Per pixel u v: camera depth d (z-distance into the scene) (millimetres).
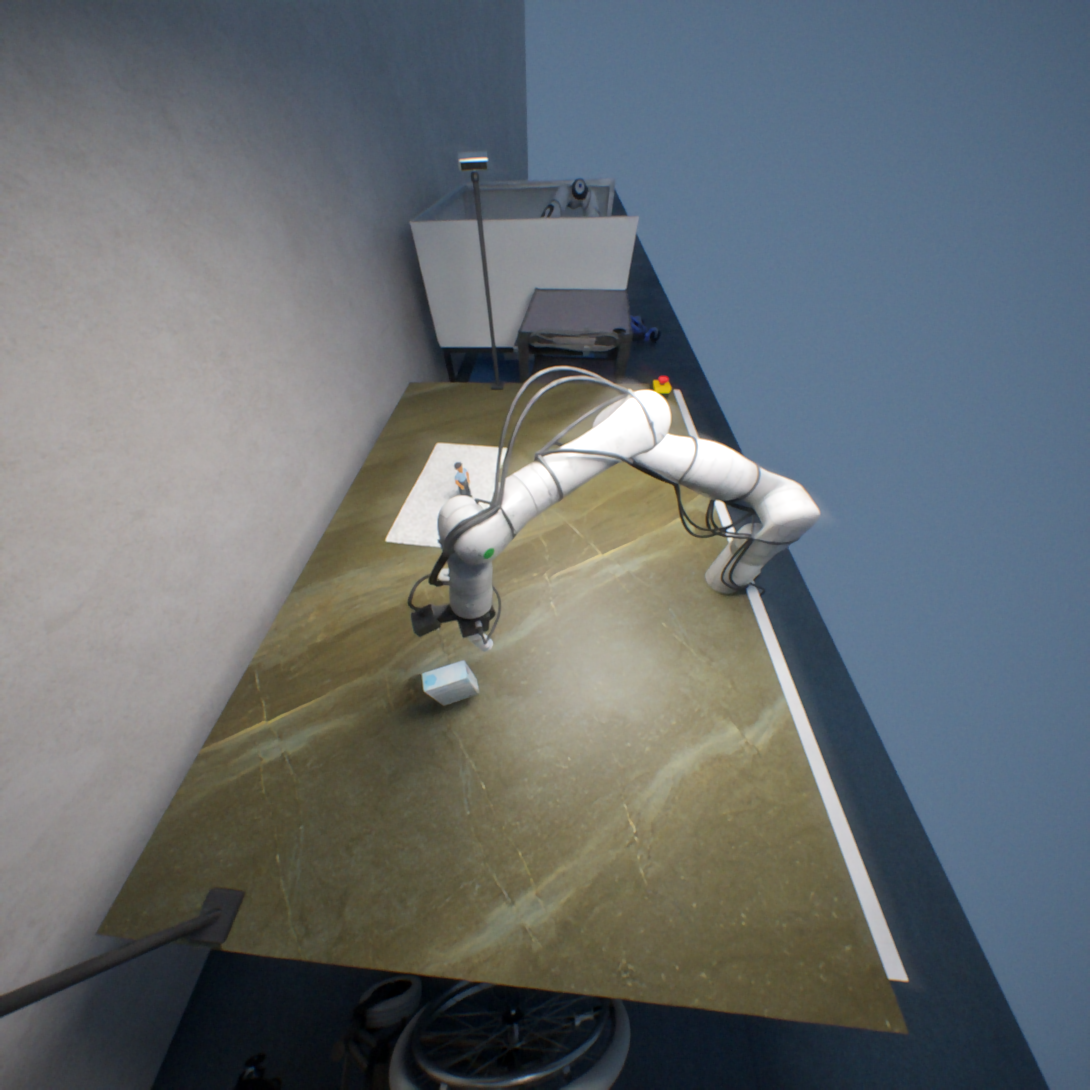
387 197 2020
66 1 716
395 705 736
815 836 588
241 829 615
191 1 948
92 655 807
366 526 1056
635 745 678
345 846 597
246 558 1201
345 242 1656
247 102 1124
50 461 725
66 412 745
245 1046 1017
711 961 506
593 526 1031
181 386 969
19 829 706
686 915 535
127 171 828
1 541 665
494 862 579
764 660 773
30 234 683
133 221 844
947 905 1153
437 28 2626
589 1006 1044
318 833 609
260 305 1209
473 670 777
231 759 683
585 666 776
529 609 867
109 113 791
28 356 688
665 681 751
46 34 691
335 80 1533
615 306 1768
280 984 1087
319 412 1533
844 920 528
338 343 1640
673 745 676
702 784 637
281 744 696
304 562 1484
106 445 814
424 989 1073
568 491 469
